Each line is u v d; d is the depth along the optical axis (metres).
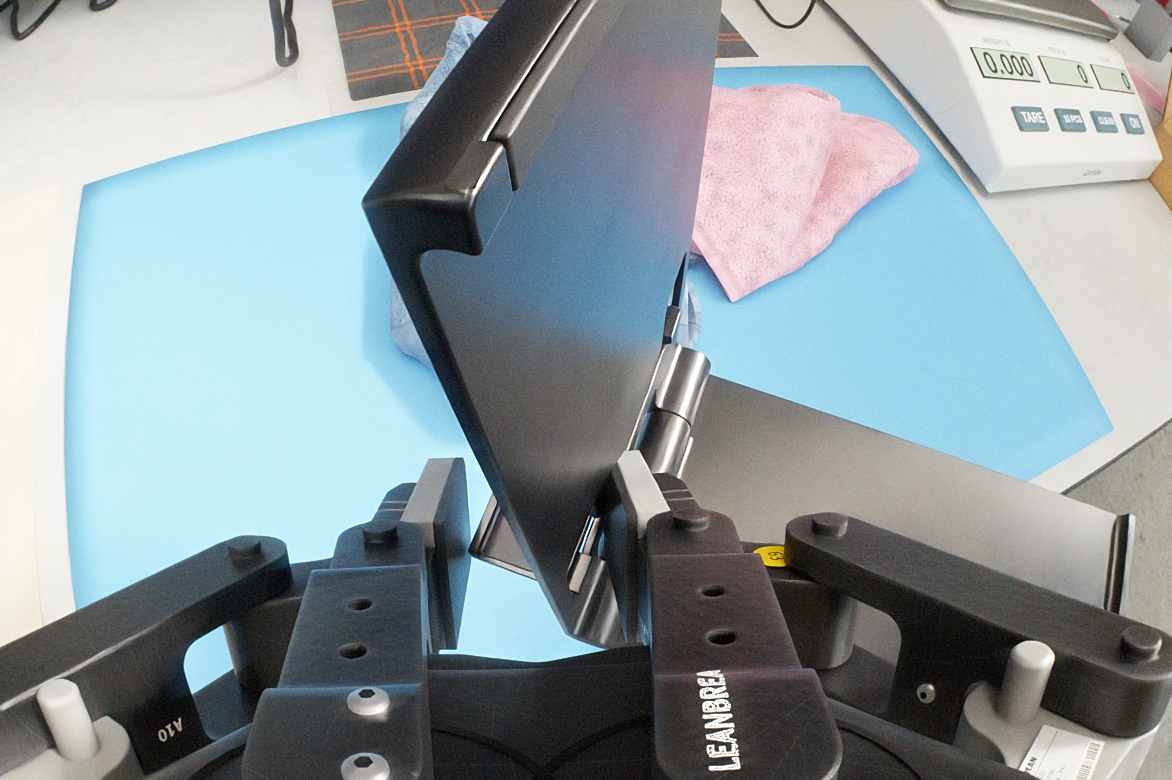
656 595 0.068
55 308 0.323
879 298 0.389
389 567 0.075
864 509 0.171
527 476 0.064
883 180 0.402
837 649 0.090
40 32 0.447
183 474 0.291
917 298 0.394
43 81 0.414
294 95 0.418
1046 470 0.350
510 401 0.051
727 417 0.183
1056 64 0.456
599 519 0.139
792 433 0.180
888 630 0.158
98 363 0.310
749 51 0.496
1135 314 0.430
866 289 0.391
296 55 0.424
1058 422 0.365
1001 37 0.441
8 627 0.240
